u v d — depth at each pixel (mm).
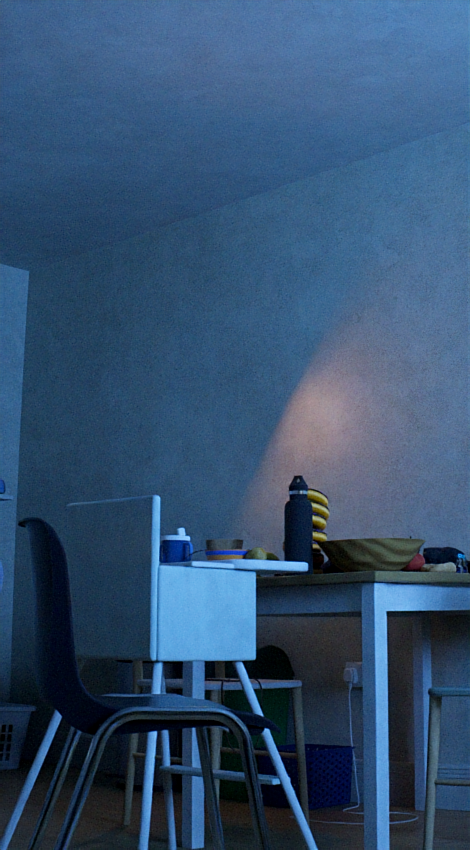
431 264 4511
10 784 4340
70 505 2969
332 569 3317
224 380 5091
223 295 5237
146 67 4132
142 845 2370
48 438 5814
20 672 5491
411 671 4052
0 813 3592
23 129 4605
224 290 5241
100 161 4906
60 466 5692
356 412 4558
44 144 4741
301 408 4753
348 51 4035
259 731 1949
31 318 6177
